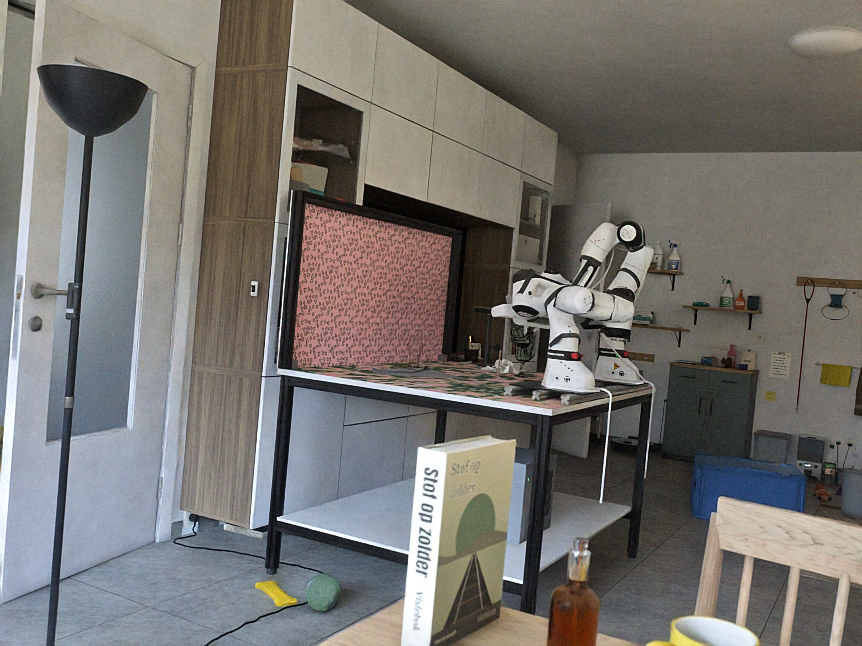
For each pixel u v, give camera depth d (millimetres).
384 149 4062
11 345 2739
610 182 7469
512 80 5348
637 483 3955
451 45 4730
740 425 6556
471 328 5661
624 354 3666
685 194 7148
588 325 3431
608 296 3196
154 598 2941
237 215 3529
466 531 954
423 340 4284
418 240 4146
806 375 6662
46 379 2858
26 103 4384
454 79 4608
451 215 5056
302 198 3260
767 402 6799
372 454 4221
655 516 4831
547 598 3298
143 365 3364
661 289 7232
